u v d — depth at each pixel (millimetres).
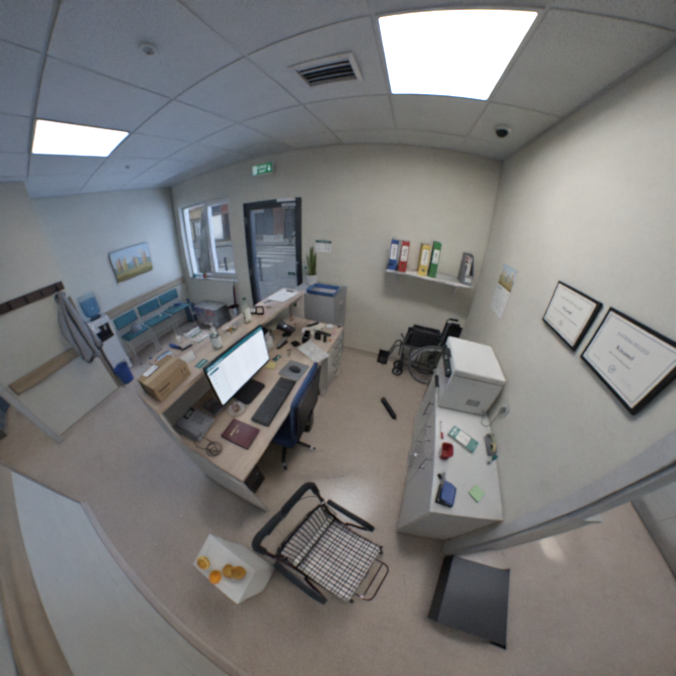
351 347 3118
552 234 746
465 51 351
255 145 1627
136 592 563
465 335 2233
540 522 460
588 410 450
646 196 235
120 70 318
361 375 2752
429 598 763
